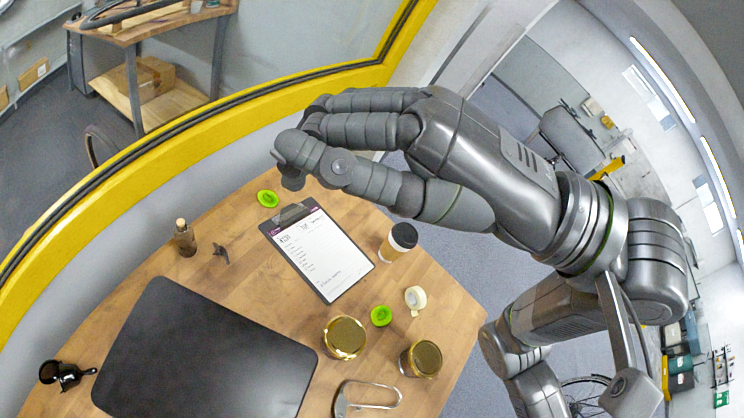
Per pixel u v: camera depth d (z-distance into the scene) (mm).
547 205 117
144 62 1059
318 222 651
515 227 126
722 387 2219
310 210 653
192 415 393
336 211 685
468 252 2025
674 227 105
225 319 455
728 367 2114
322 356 569
